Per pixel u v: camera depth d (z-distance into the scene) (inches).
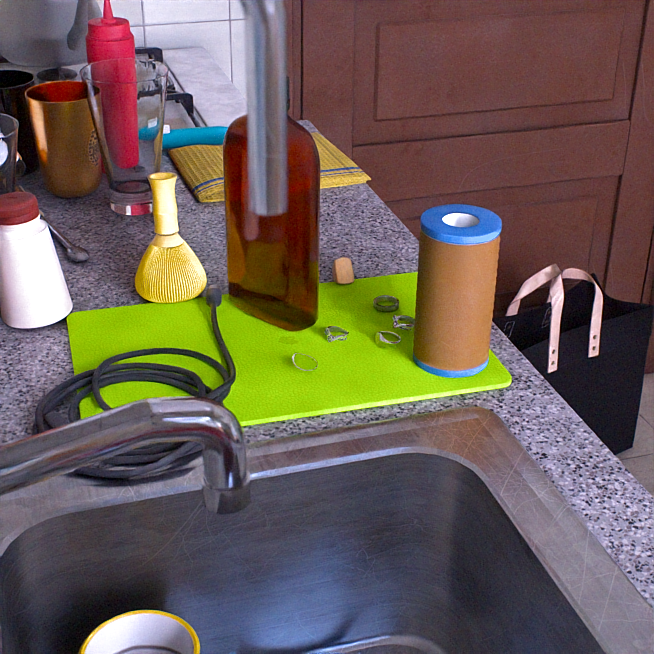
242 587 31.32
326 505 31.03
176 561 30.24
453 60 81.79
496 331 37.26
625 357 86.10
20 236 35.61
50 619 29.39
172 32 74.21
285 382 33.92
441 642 33.24
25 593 28.37
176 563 30.27
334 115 80.75
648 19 84.99
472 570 31.13
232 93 65.50
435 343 33.83
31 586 28.54
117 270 40.99
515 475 30.00
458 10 80.31
